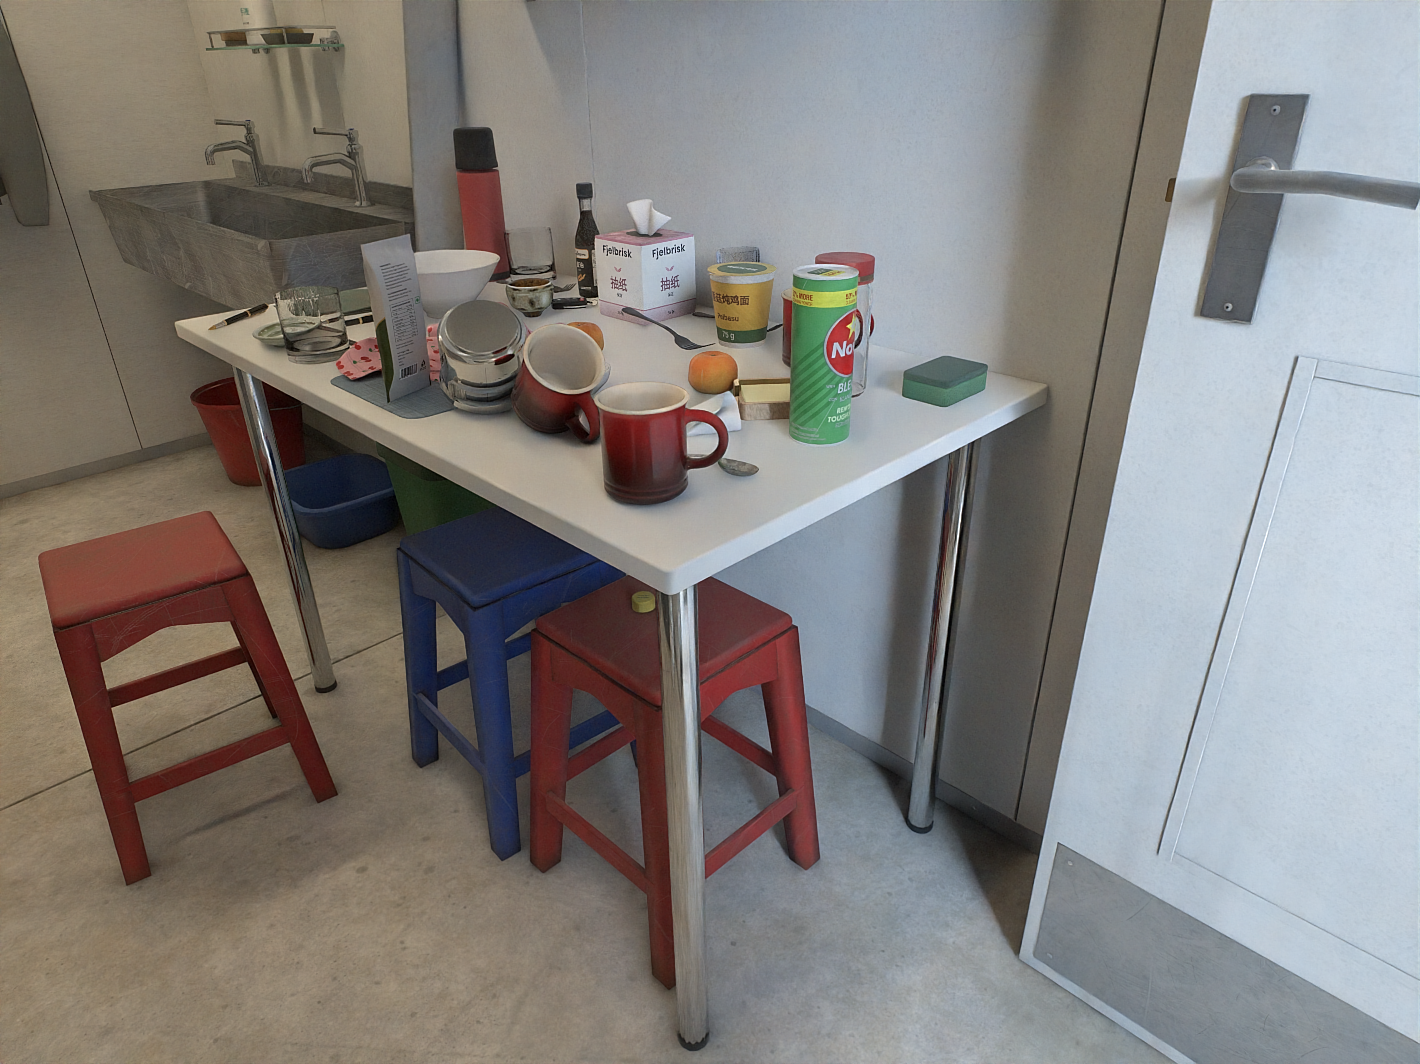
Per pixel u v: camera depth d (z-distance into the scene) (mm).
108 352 2770
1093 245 1069
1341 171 722
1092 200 1053
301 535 2454
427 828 1512
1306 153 734
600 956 1292
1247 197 767
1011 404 1101
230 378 2814
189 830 1517
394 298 1085
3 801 1585
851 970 1265
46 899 1397
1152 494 916
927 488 1355
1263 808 944
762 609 1246
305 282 1851
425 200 1888
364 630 2040
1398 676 814
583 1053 1167
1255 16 727
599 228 1683
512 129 1767
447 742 1701
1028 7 1032
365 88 2099
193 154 2763
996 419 1085
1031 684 1341
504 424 1067
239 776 1630
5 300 2557
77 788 1610
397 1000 1237
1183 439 876
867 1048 1166
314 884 1413
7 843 1499
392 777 1621
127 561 1397
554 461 967
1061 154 1061
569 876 1419
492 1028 1199
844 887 1391
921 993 1233
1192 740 971
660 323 1373
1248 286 789
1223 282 802
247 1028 1205
